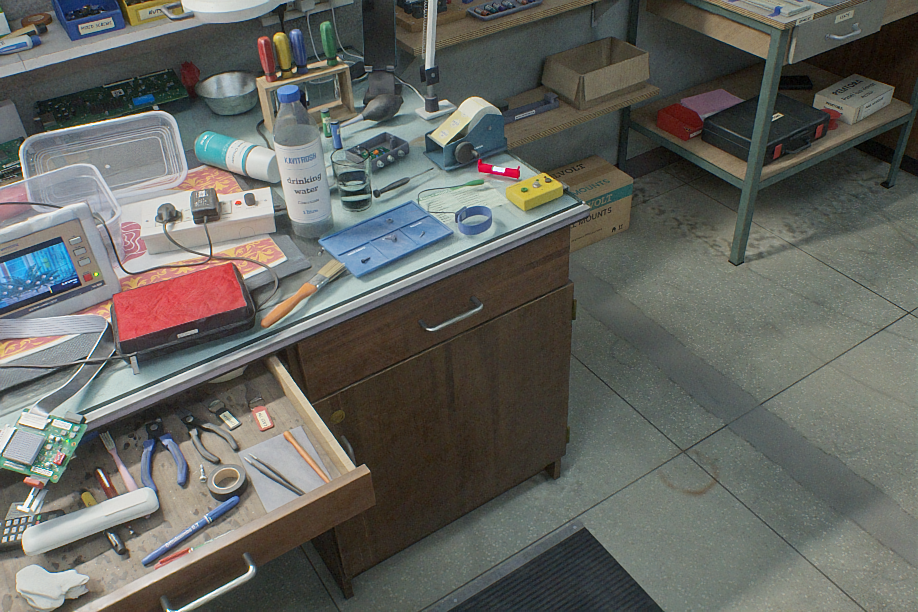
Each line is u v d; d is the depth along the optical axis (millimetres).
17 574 1051
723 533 1918
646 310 2539
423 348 1521
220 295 1298
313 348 1374
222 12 1421
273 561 1919
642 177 3129
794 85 2934
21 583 1035
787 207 2930
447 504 1820
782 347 2384
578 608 1789
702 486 2023
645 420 2197
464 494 1836
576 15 2563
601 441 2149
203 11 1427
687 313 2519
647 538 1918
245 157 1636
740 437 2136
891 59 2918
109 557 1104
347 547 1702
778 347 2385
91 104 1849
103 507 1125
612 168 2803
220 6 1422
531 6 2161
